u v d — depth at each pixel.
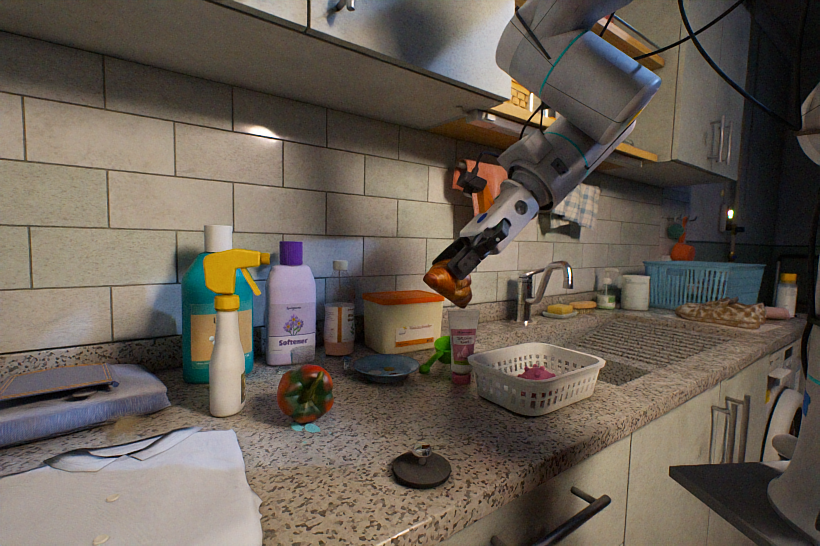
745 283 1.504
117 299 0.682
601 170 1.539
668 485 0.743
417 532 0.345
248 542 0.293
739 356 0.911
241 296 0.683
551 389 0.561
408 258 1.047
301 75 0.711
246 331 0.696
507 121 0.924
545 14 0.497
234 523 0.303
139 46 0.617
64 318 0.643
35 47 0.599
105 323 0.675
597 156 0.581
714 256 2.482
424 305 0.880
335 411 0.567
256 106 0.793
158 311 0.720
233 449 0.443
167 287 0.725
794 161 3.185
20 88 0.593
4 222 0.593
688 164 1.398
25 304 0.614
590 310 1.439
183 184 0.728
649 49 1.271
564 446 0.485
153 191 0.701
